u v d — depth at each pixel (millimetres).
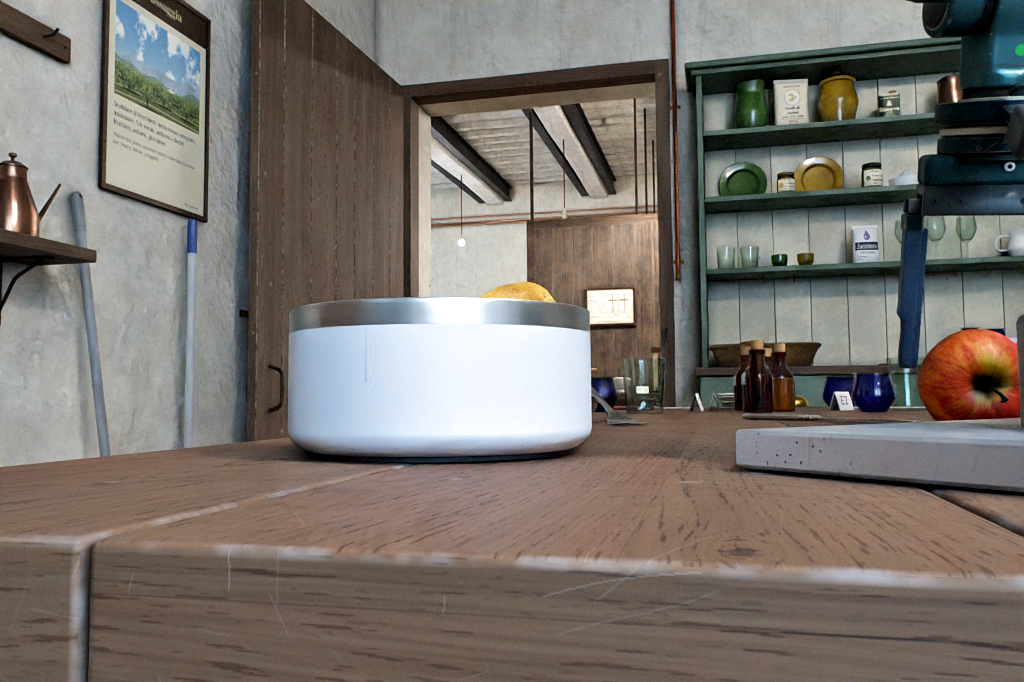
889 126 3150
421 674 169
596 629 161
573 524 206
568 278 6673
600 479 314
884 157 3290
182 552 184
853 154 3319
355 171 3248
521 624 165
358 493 275
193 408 2343
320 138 2986
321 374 403
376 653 172
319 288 2951
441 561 170
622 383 6332
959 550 168
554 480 312
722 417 1119
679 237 3461
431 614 169
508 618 165
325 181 3014
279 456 445
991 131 529
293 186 2798
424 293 4105
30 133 1898
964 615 146
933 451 272
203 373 2515
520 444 396
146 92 2279
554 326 411
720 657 155
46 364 1928
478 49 3748
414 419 382
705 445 516
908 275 581
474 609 167
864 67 3195
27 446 1870
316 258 2936
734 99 3445
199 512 235
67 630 190
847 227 3308
